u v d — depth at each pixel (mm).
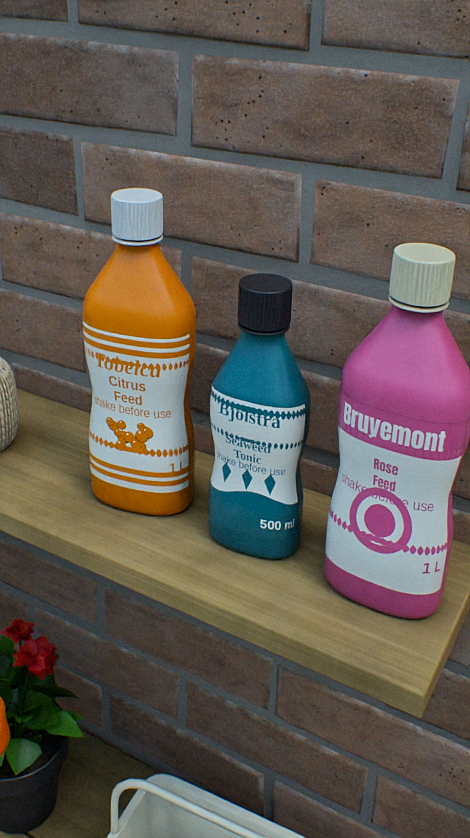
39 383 873
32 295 835
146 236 608
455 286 612
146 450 667
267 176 654
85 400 848
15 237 813
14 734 942
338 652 569
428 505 558
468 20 543
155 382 642
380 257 633
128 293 621
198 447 794
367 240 633
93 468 699
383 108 591
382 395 537
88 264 779
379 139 600
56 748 930
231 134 657
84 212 760
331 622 594
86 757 1015
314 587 626
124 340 631
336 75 599
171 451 668
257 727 893
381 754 815
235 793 952
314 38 599
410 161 595
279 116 632
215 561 648
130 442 668
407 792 816
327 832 897
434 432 531
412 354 526
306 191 645
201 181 686
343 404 562
